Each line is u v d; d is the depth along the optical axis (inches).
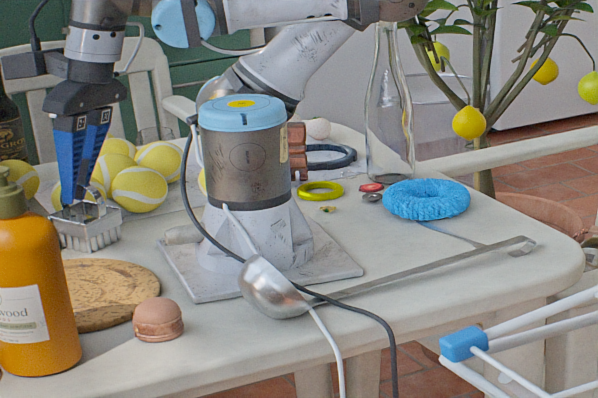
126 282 54.09
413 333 56.14
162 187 61.82
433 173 67.90
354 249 58.38
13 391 45.69
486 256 57.60
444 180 64.01
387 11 53.03
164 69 92.20
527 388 33.34
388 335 51.03
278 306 50.13
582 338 62.18
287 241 54.96
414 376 100.49
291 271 55.15
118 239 59.48
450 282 55.00
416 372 101.26
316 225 60.09
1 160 64.94
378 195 64.03
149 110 92.47
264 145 53.09
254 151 52.98
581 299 37.11
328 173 67.81
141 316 49.22
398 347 105.29
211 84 58.76
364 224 61.21
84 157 57.97
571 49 155.24
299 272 55.06
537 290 55.47
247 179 53.45
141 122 92.34
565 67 155.85
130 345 49.35
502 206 63.38
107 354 48.61
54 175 67.93
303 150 65.88
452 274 55.78
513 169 145.77
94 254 57.80
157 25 51.28
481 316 57.85
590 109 160.58
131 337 50.00
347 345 51.18
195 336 50.15
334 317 51.82
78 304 51.99
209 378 48.27
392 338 50.98
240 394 97.60
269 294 49.87
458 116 87.27
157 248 58.48
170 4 50.41
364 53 141.27
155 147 65.01
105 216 58.08
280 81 56.95
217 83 57.80
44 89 87.86
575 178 143.16
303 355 50.21
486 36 96.93
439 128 139.21
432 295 53.78
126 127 130.82
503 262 56.97
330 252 57.09
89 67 55.28
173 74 131.32
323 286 54.62
